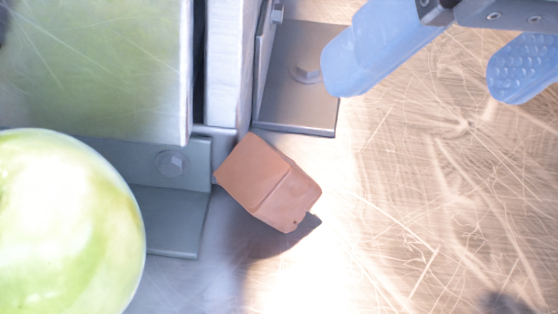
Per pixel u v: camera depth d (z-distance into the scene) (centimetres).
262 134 62.1
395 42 44.2
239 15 53.0
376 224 58.7
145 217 58.0
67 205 48.6
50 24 52.1
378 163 61.2
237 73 54.9
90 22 51.9
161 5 51.0
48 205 48.4
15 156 49.8
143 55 52.6
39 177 49.0
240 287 56.1
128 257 50.3
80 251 48.5
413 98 64.1
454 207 59.6
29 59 53.4
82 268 48.7
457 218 59.2
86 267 48.7
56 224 48.2
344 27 66.6
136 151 57.8
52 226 48.2
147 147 57.6
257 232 58.2
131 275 50.7
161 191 59.0
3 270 48.0
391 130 62.6
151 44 52.2
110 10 51.4
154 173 58.6
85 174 49.5
